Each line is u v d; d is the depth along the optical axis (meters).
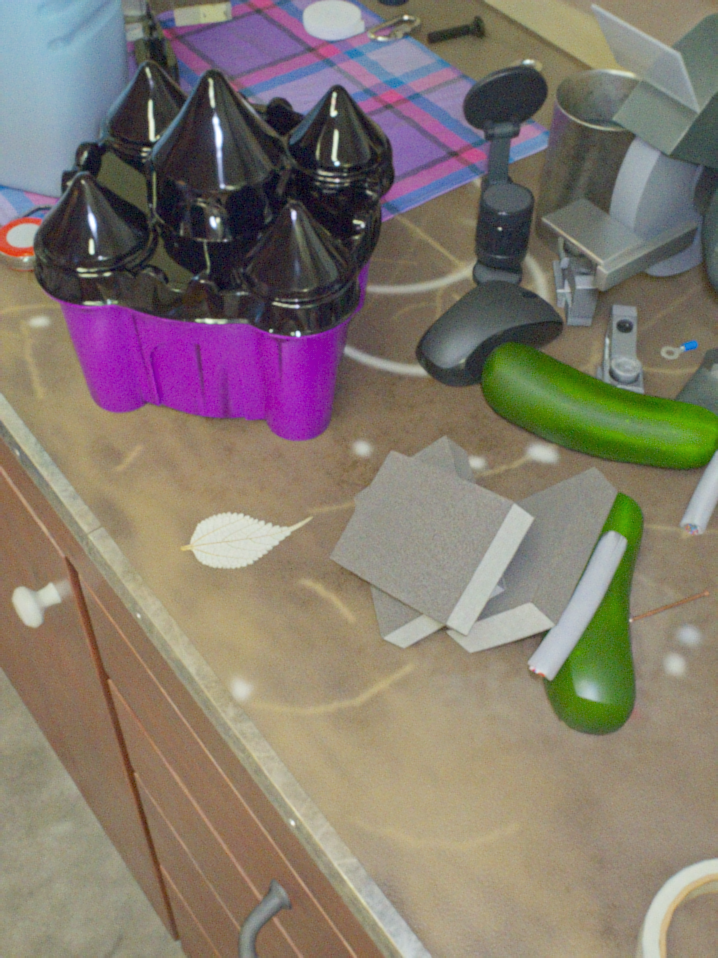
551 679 0.564
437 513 0.600
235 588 0.653
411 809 0.569
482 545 0.570
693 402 0.719
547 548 0.598
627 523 0.636
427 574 0.586
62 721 1.288
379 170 0.704
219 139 0.637
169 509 0.689
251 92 0.983
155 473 0.707
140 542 0.673
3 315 0.798
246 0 1.087
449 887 0.544
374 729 0.597
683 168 0.665
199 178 0.642
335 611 0.643
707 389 0.707
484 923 0.533
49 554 0.842
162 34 0.891
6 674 1.607
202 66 1.009
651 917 0.518
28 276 0.825
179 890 1.116
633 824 0.565
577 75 0.805
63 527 0.748
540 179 0.910
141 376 0.715
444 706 0.606
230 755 0.648
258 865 0.728
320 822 0.562
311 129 0.696
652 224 0.683
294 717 0.600
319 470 0.711
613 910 0.538
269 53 1.026
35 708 1.483
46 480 0.701
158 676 0.715
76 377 0.760
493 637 0.604
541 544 0.607
